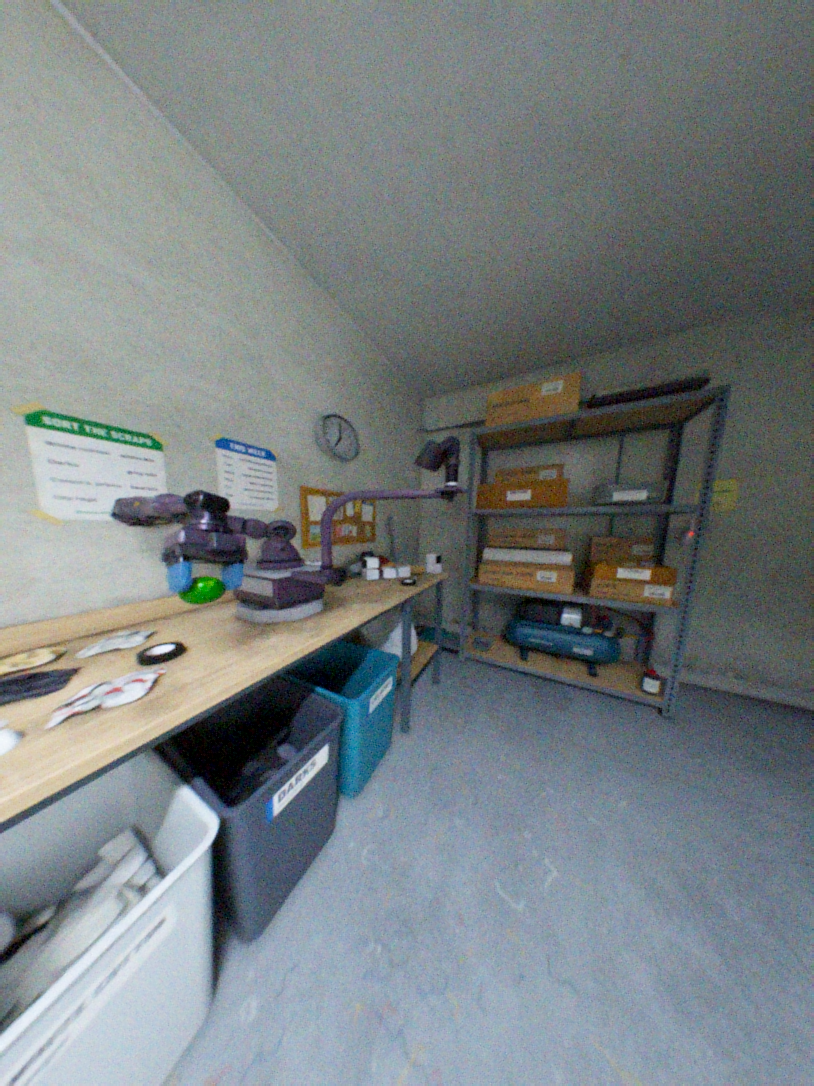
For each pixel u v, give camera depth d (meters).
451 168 0.716
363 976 0.505
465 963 0.520
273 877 0.561
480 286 1.070
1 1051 0.253
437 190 0.764
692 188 0.756
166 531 0.700
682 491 1.385
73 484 0.553
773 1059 0.428
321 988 0.491
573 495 1.624
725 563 1.337
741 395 1.250
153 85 0.584
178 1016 0.415
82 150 0.532
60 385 0.530
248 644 0.539
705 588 1.383
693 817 0.784
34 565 0.520
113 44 0.534
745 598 1.317
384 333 1.336
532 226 0.854
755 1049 0.437
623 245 0.910
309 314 1.050
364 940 0.548
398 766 0.944
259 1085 0.406
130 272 0.604
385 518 1.688
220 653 0.501
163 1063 0.403
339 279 1.043
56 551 0.542
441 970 0.512
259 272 0.863
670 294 1.102
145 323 0.633
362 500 1.440
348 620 0.677
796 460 1.192
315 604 0.723
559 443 1.630
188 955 0.417
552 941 0.549
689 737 1.081
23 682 0.399
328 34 0.522
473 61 0.551
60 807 0.534
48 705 0.356
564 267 0.989
